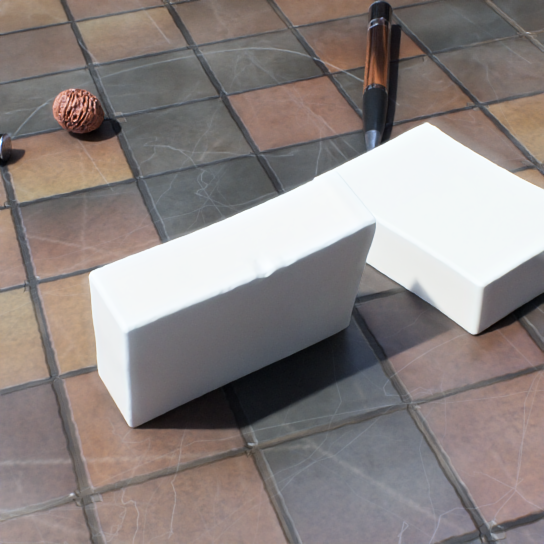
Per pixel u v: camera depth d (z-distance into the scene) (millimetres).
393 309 390
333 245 328
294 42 555
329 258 332
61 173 469
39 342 384
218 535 315
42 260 421
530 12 570
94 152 481
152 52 553
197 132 491
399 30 561
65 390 365
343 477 330
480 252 374
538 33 552
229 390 361
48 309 398
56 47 562
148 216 441
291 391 360
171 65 541
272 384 363
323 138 482
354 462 335
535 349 371
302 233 327
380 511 320
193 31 570
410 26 564
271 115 499
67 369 373
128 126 497
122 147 483
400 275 397
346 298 362
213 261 319
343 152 472
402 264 393
